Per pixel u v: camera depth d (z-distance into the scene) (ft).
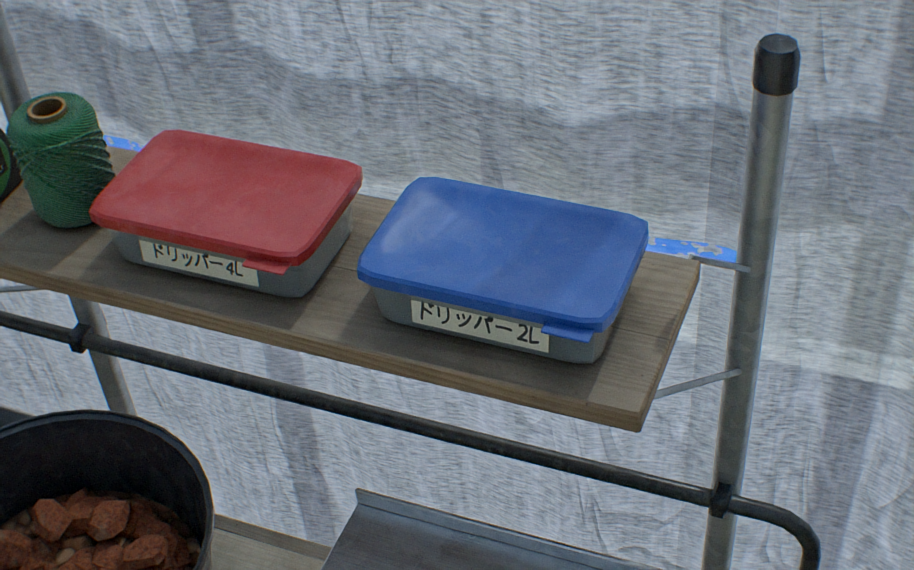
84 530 3.591
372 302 2.794
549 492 4.650
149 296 2.847
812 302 3.733
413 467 4.834
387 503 2.924
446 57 3.553
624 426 2.556
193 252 2.796
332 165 2.884
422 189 2.803
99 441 3.614
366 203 3.046
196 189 2.856
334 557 2.861
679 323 2.729
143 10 3.793
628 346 2.658
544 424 4.411
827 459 4.162
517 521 4.853
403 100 3.701
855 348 3.804
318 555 3.787
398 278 2.597
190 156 2.949
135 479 3.667
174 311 2.836
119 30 3.890
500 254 2.641
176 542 3.498
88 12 3.925
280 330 2.750
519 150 3.660
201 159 2.938
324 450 5.023
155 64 3.922
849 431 4.045
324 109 3.800
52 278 2.923
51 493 3.692
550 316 2.505
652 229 3.712
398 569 2.829
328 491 5.197
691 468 4.387
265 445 5.087
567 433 4.375
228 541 3.839
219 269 2.798
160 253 2.836
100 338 3.978
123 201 2.839
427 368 2.654
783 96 2.591
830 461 4.164
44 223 3.059
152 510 3.645
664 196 3.622
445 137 3.753
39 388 5.475
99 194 2.987
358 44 3.596
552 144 3.581
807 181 3.436
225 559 3.791
